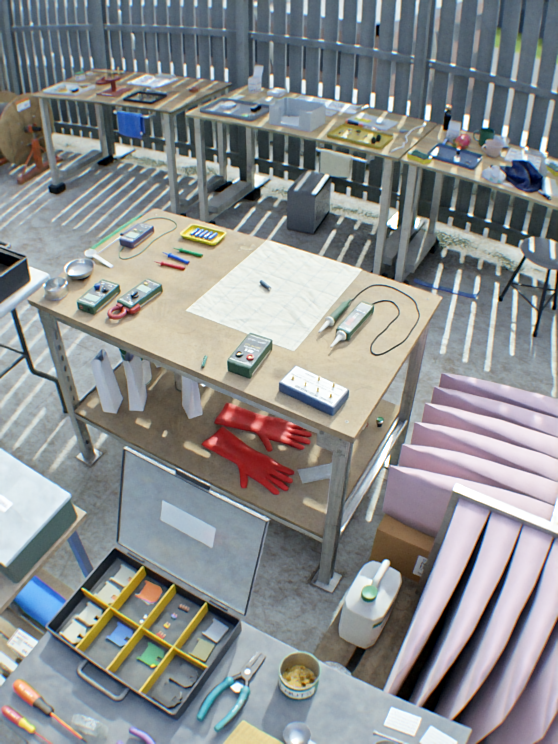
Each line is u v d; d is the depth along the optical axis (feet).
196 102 11.875
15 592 4.151
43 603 5.540
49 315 6.530
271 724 3.586
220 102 11.391
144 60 13.645
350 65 11.345
